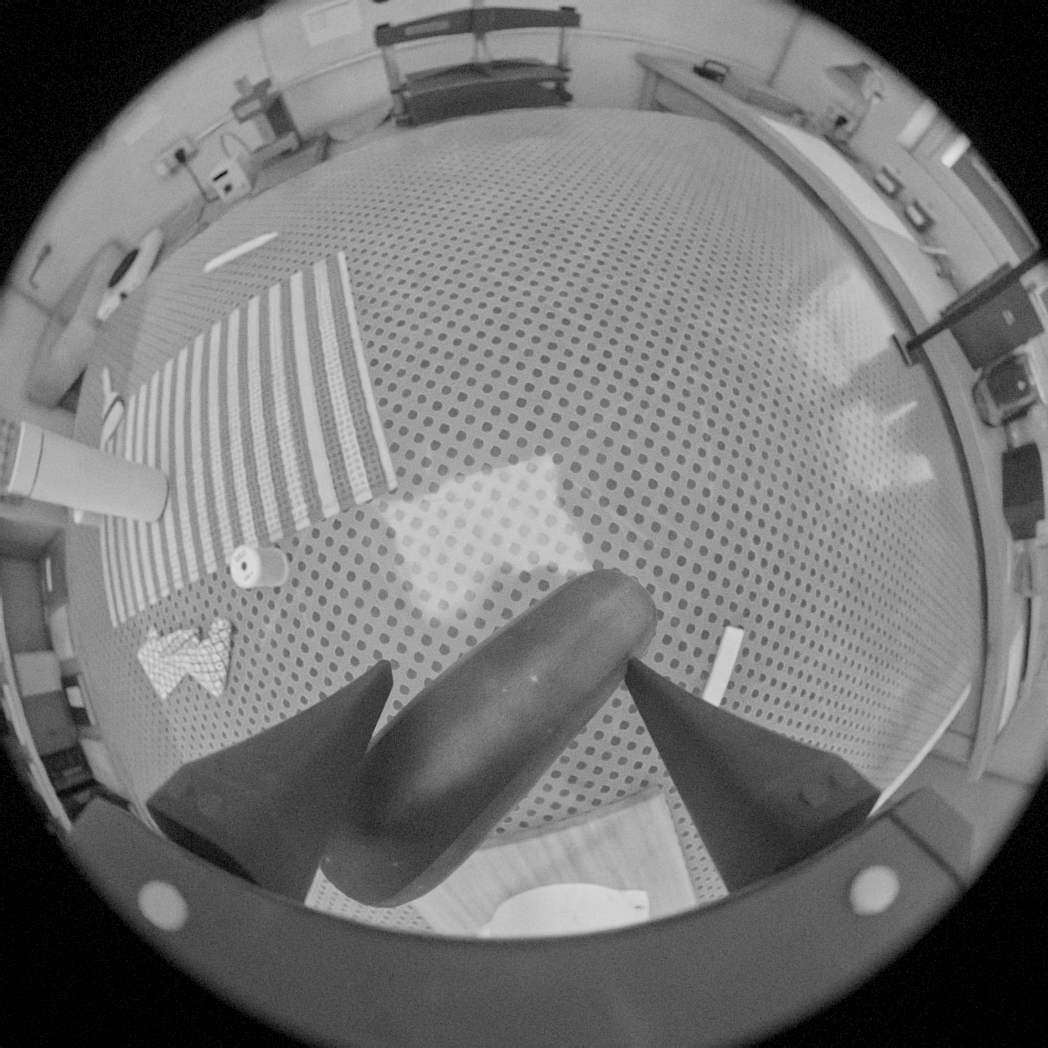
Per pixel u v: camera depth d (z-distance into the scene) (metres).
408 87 0.411
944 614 0.298
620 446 0.312
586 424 0.314
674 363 0.325
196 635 0.267
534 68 0.422
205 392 0.309
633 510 0.305
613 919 0.192
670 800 0.268
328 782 0.053
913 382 0.346
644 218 0.357
